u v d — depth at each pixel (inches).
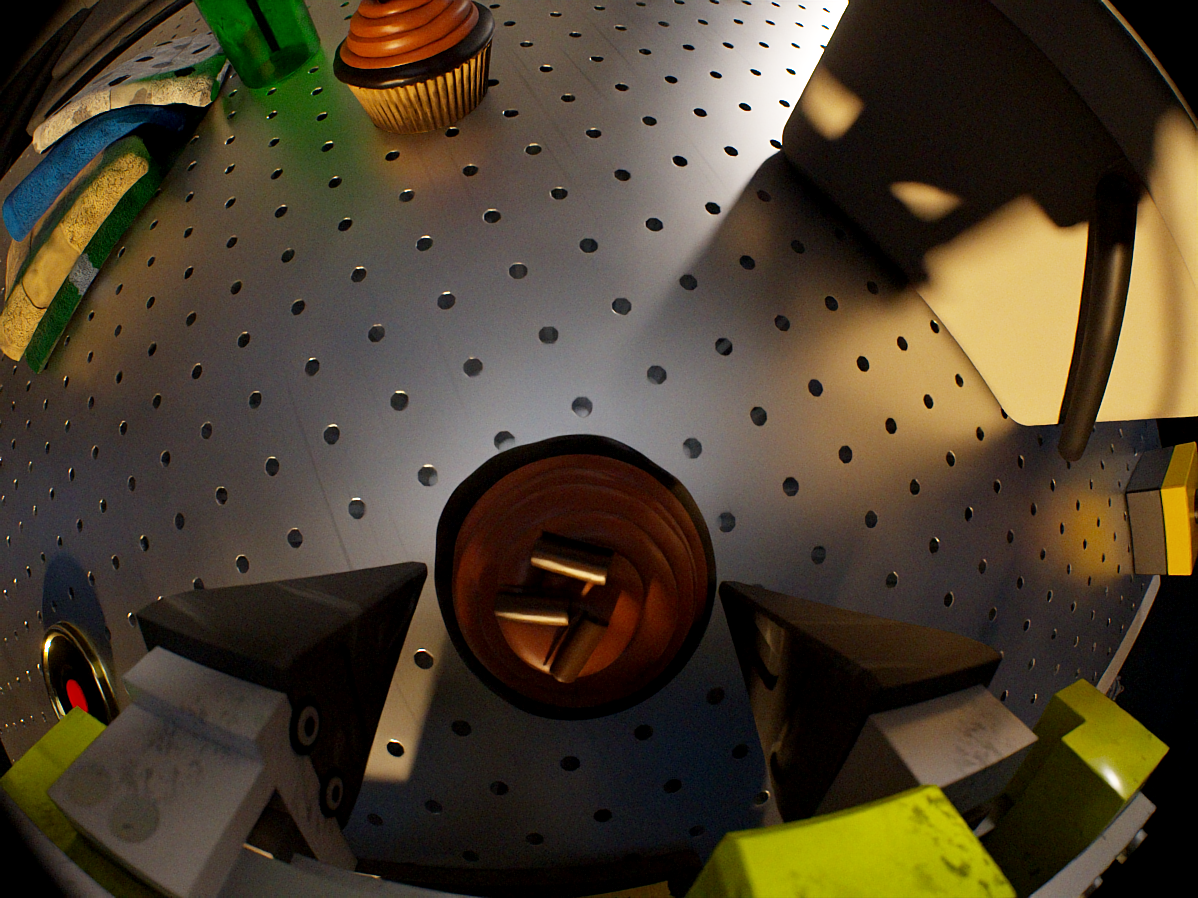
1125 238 1.98
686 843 4.81
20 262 3.85
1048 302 3.76
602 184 6.01
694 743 5.05
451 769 4.78
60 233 3.83
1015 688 5.42
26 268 3.64
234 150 5.77
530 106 6.17
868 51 3.32
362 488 5.21
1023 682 5.45
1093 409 3.53
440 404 5.42
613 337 5.68
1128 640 5.95
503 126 6.07
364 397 5.36
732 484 5.54
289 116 5.93
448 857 4.54
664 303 5.80
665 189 6.07
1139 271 2.16
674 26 6.81
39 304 4.02
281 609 2.08
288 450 5.19
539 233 5.82
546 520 3.14
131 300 5.24
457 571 3.64
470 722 4.91
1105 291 2.54
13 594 4.08
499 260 5.73
